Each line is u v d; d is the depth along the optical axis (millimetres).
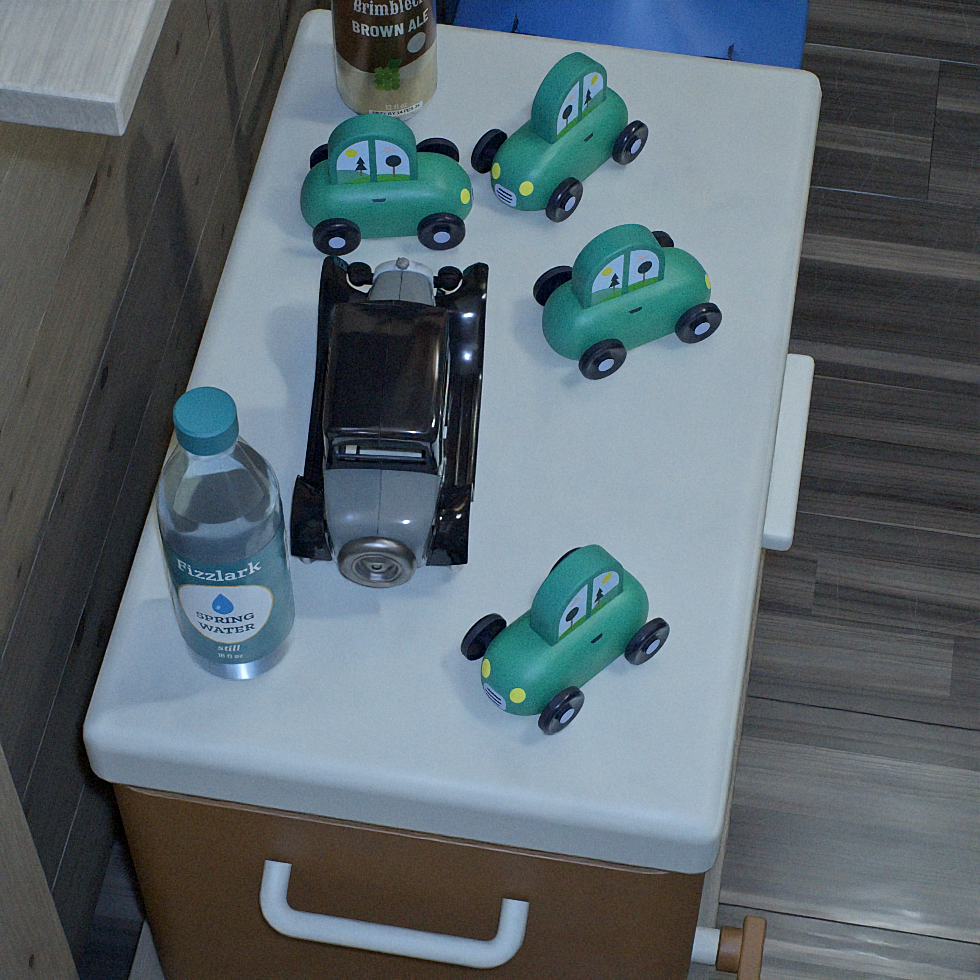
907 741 2000
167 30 1748
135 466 1840
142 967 1651
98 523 1755
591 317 1448
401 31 1512
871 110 2401
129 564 1865
